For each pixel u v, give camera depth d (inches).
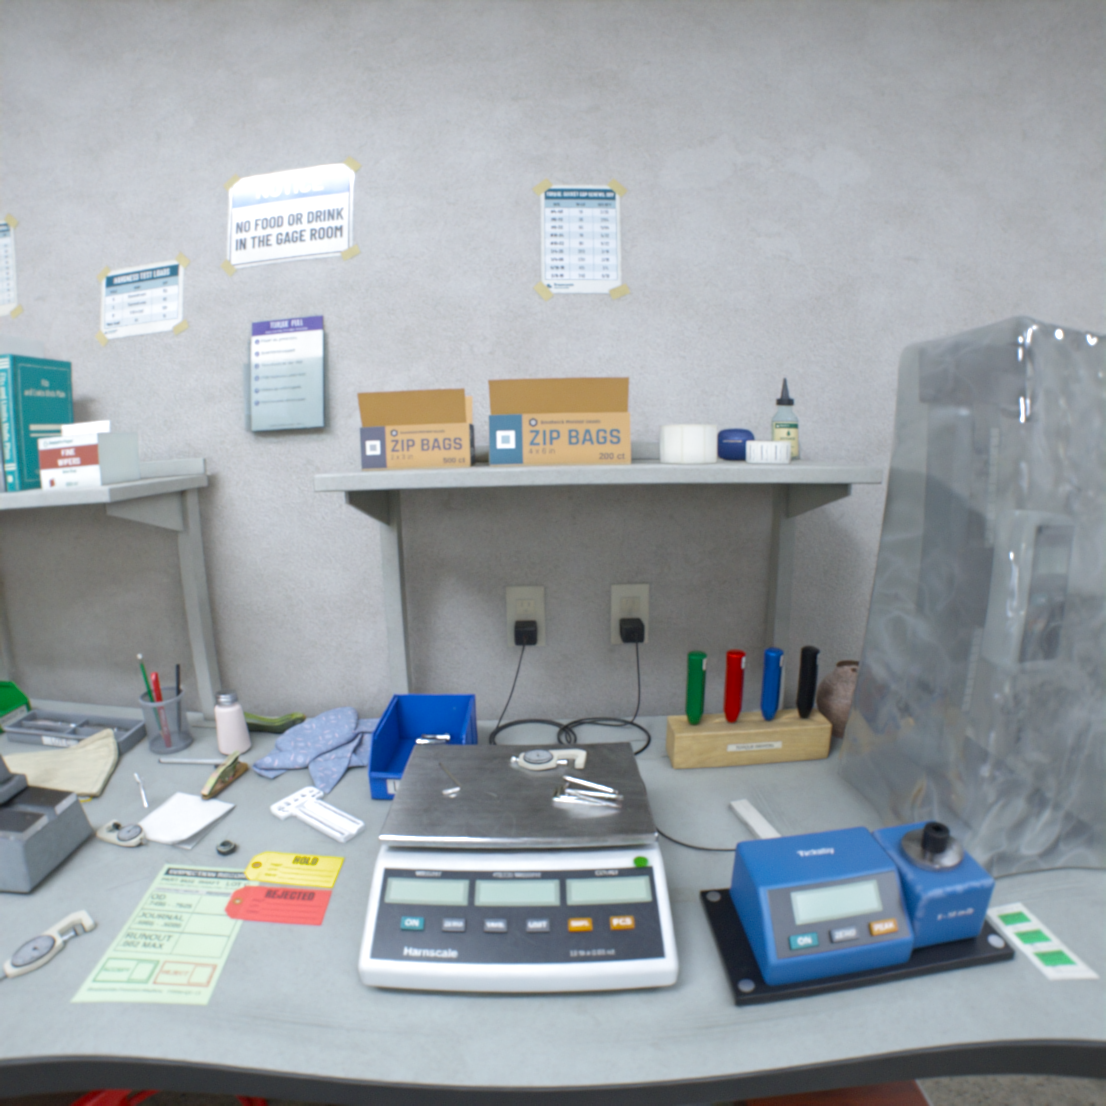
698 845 28.71
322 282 39.90
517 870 22.80
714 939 21.78
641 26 36.52
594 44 36.83
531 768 28.59
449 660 44.58
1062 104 37.04
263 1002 18.63
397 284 40.00
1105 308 39.75
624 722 42.93
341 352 40.77
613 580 43.58
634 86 37.44
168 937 21.14
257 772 35.13
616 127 38.04
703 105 37.66
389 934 20.40
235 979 19.53
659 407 41.51
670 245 39.57
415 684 44.90
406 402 31.23
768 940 19.26
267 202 38.72
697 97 37.55
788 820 30.10
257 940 21.79
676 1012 18.69
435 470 30.01
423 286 40.04
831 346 40.71
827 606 43.99
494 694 45.04
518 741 40.63
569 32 36.64
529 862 23.11
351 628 44.16
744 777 34.83
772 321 40.44
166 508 37.59
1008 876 22.97
